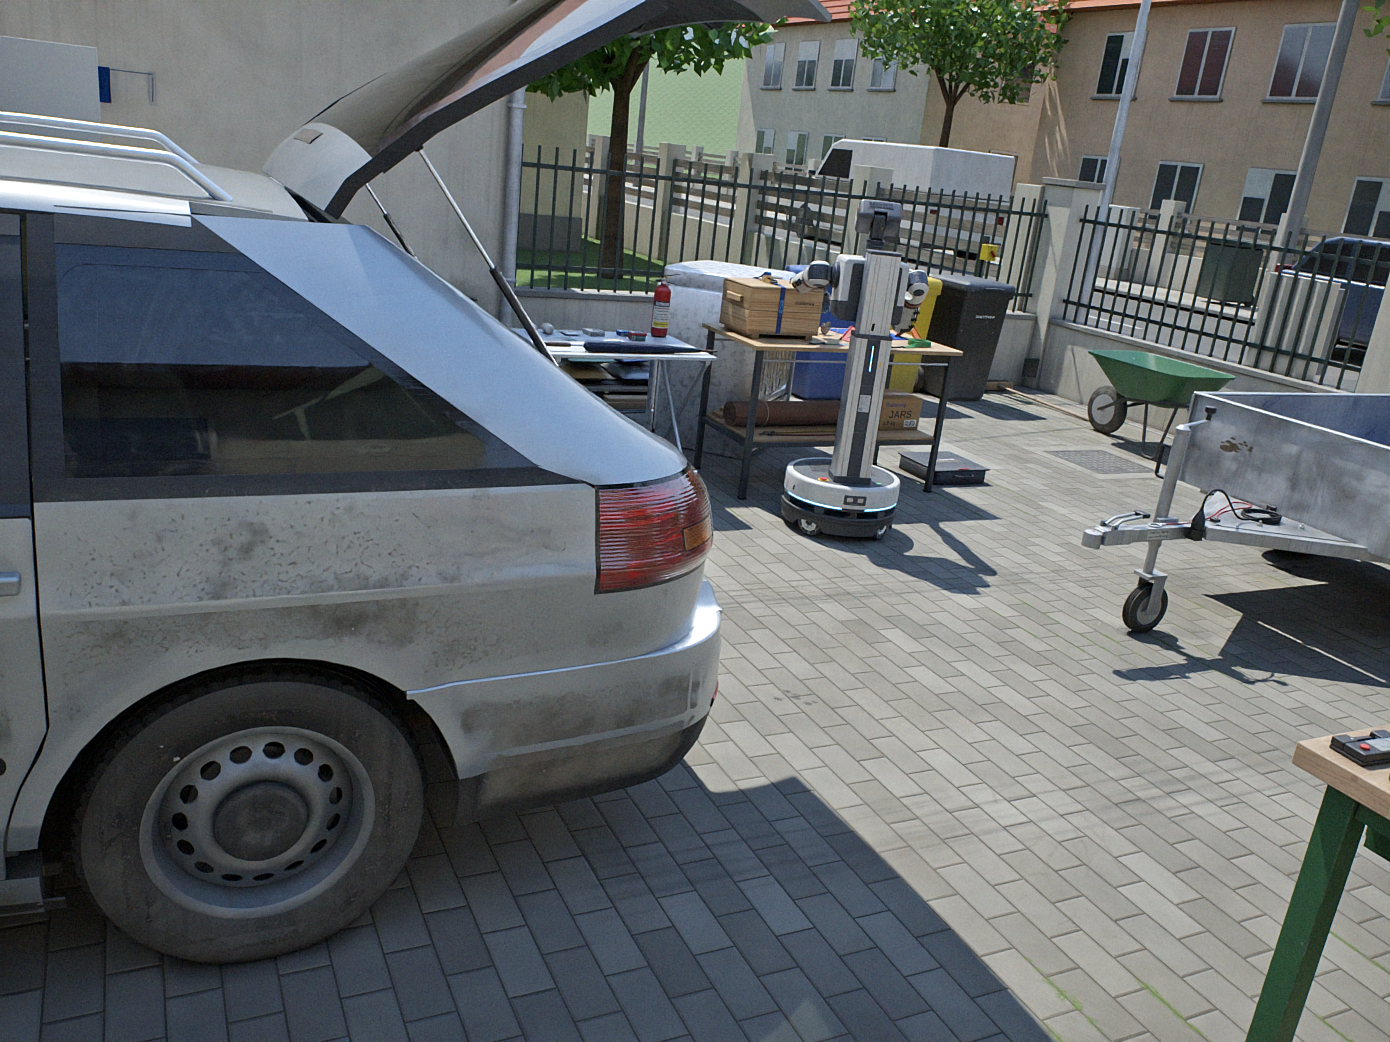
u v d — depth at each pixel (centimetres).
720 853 276.0
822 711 352.9
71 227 187.5
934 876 276.5
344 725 214.5
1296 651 445.0
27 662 183.4
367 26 623.3
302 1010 213.8
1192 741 360.9
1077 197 903.3
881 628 421.5
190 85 596.8
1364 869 300.5
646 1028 219.0
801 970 239.4
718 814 292.0
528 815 282.4
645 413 643.6
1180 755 350.9
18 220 184.2
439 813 279.1
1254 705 392.3
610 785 249.1
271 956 224.7
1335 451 434.0
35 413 181.3
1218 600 492.4
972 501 600.1
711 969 236.7
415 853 263.0
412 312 211.0
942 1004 234.2
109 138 589.1
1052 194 920.7
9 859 200.6
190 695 201.8
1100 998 241.2
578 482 221.9
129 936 211.8
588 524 223.7
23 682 184.4
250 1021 209.9
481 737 225.3
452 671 218.5
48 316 183.6
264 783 214.3
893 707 360.8
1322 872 181.6
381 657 209.4
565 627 226.8
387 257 211.9
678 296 615.6
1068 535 560.3
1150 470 712.4
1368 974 258.7
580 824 281.1
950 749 338.5
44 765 189.7
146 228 192.6
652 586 234.7
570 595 224.4
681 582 241.7
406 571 207.6
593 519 224.1
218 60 598.4
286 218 207.8
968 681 385.5
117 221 191.0
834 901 262.9
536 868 262.5
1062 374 923.8
